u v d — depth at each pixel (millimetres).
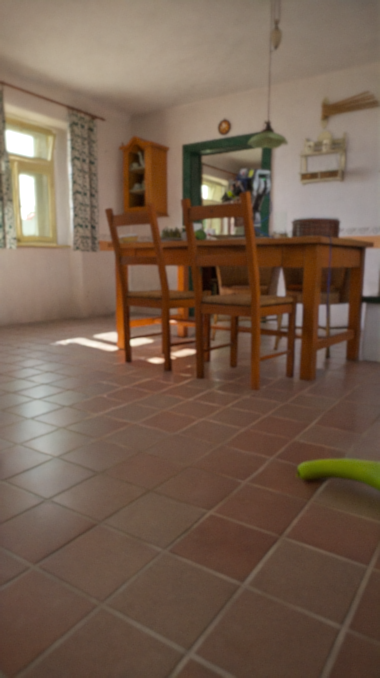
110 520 1148
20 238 4733
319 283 2452
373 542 1062
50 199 5017
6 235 4210
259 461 1493
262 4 3154
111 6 3186
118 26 3456
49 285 5103
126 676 716
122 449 1585
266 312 2323
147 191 5218
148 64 4116
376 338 2995
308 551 1028
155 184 5251
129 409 2017
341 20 3358
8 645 773
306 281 2442
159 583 923
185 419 1891
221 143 4958
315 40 3661
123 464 1467
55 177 5048
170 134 5325
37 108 4537
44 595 889
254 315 2256
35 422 1848
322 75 4318
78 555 1010
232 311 2343
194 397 2205
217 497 1262
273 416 1935
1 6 3191
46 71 4276
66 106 4704
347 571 961
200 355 2519
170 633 799
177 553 1019
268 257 2575
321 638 790
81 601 874
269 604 868
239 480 1365
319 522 1143
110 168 5440
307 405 2083
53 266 5125
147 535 1085
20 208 4697
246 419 1894
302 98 4449
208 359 2975
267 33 3552
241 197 2090
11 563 982
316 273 2409
